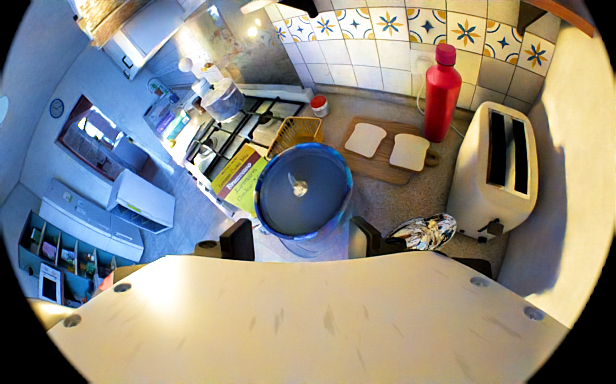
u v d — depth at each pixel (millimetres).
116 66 1678
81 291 638
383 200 470
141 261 1897
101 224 1465
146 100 2278
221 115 882
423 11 311
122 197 1424
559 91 133
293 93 801
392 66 510
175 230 1947
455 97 338
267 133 800
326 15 468
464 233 319
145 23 556
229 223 1715
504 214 193
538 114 233
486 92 361
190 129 1089
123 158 2925
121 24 439
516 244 223
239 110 917
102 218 1576
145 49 616
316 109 680
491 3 182
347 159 556
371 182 509
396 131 541
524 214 164
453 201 329
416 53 422
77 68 1123
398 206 445
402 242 78
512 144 224
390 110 612
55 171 1077
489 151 244
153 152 2595
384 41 451
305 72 751
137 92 2111
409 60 456
